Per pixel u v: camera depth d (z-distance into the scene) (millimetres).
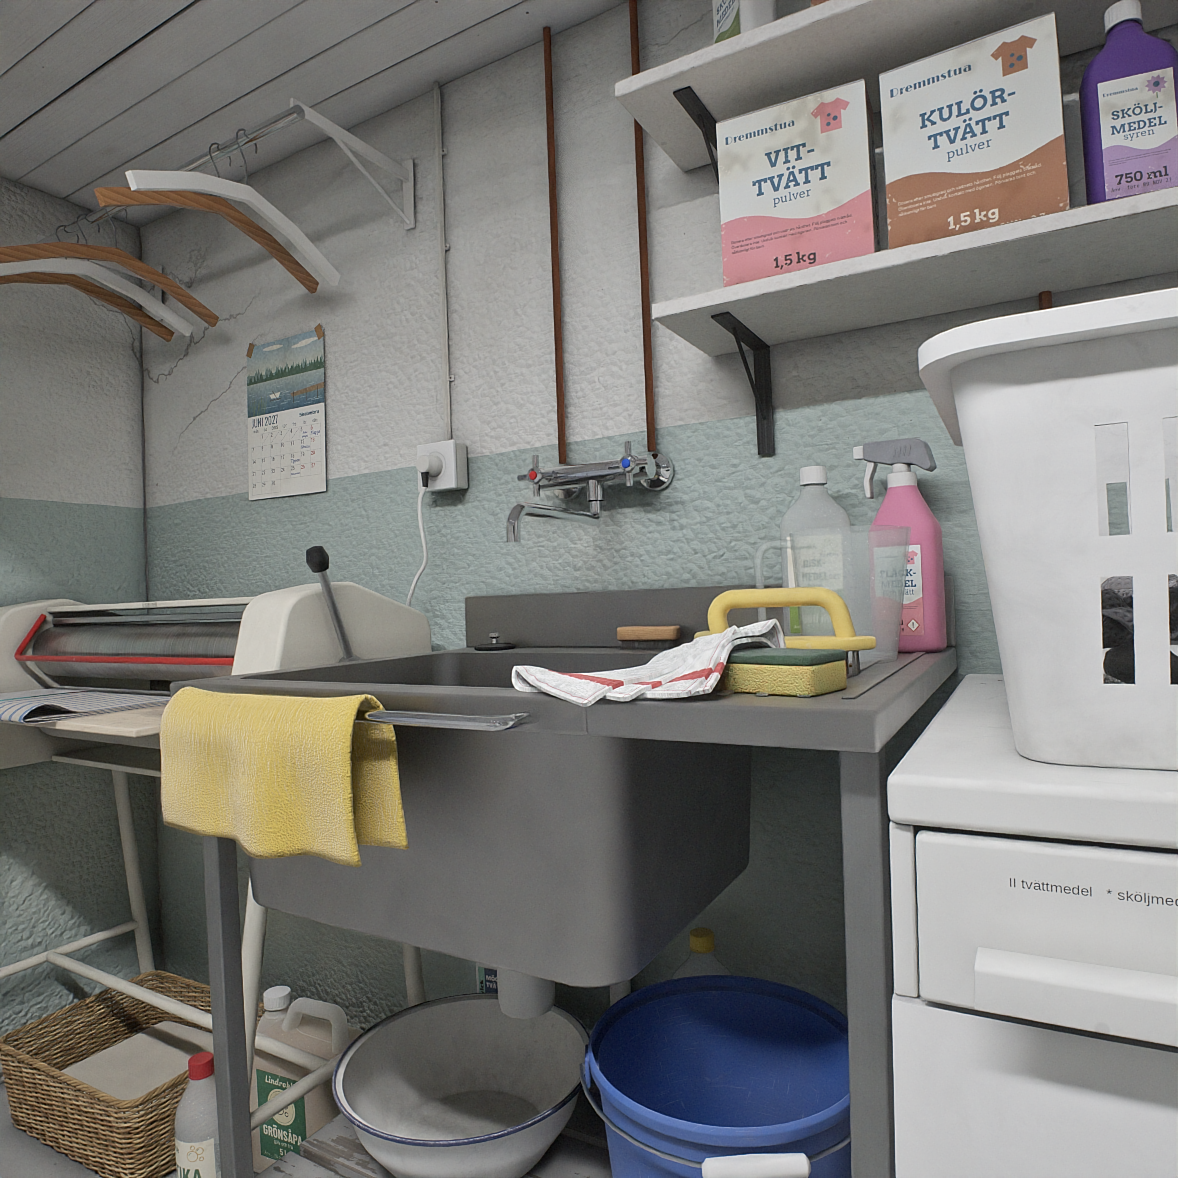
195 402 1797
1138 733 443
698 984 927
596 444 1274
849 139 930
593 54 1272
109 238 1844
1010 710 493
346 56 1340
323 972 1607
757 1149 659
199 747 769
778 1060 887
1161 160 782
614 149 1252
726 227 999
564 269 1301
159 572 1873
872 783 553
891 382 1050
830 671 616
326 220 1579
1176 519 680
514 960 734
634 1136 705
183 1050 1545
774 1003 896
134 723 1056
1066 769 456
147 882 1867
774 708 558
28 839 1648
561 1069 1102
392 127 1492
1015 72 834
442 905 775
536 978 974
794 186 959
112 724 1053
